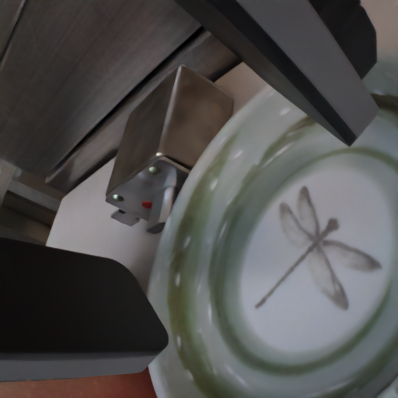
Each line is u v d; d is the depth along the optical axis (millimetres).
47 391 93
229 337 105
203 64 207
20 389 90
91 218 277
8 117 290
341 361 76
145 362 68
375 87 88
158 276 122
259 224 117
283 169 116
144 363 68
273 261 106
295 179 112
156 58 213
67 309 60
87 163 325
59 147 316
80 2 187
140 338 67
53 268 66
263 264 108
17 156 343
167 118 152
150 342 68
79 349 55
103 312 66
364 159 94
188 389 94
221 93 176
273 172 119
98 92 247
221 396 91
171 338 109
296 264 98
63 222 337
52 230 359
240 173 126
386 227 82
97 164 323
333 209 96
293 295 95
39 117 283
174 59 211
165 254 125
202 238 127
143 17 190
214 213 128
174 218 128
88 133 305
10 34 215
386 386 55
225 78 198
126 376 106
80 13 193
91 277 71
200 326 112
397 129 85
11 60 232
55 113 275
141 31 198
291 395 80
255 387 88
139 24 194
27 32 210
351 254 87
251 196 123
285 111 114
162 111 159
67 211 342
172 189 156
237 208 125
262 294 104
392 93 84
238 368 96
